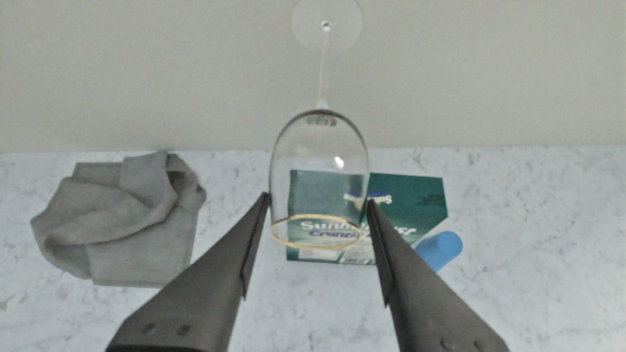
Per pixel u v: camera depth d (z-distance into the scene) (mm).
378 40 492
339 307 610
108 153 713
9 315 559
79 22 432
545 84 611
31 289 580
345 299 617
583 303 652
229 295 130
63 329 556
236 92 574
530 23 483
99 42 462
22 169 680
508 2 449
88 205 648
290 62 520
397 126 705
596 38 518
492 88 611
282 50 497
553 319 633
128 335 109
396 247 163
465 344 115
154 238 637
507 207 737
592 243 714
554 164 802
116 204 633
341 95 600
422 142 773
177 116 623
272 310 598
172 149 726
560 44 524
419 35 489
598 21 488
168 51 484
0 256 600
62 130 638
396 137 745
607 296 663
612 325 638
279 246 653
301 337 582
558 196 761
